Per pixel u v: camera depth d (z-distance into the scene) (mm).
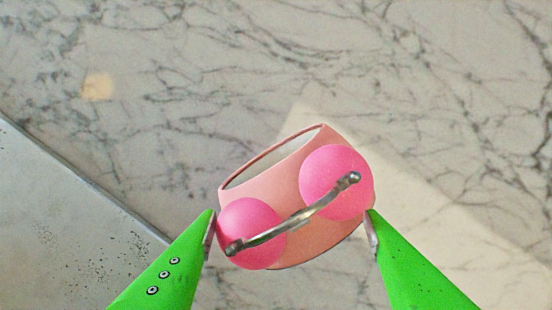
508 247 235
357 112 245
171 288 123
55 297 261
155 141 263
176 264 134
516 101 233
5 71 277
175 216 262
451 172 238
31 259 263
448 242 239
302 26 249
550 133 231
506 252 235
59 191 260
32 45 274
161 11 261
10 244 265
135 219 254
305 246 168
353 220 172
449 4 237
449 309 110
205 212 167
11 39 276
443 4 238
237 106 255
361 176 142
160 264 135
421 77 240
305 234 166
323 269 249
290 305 252
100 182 268
